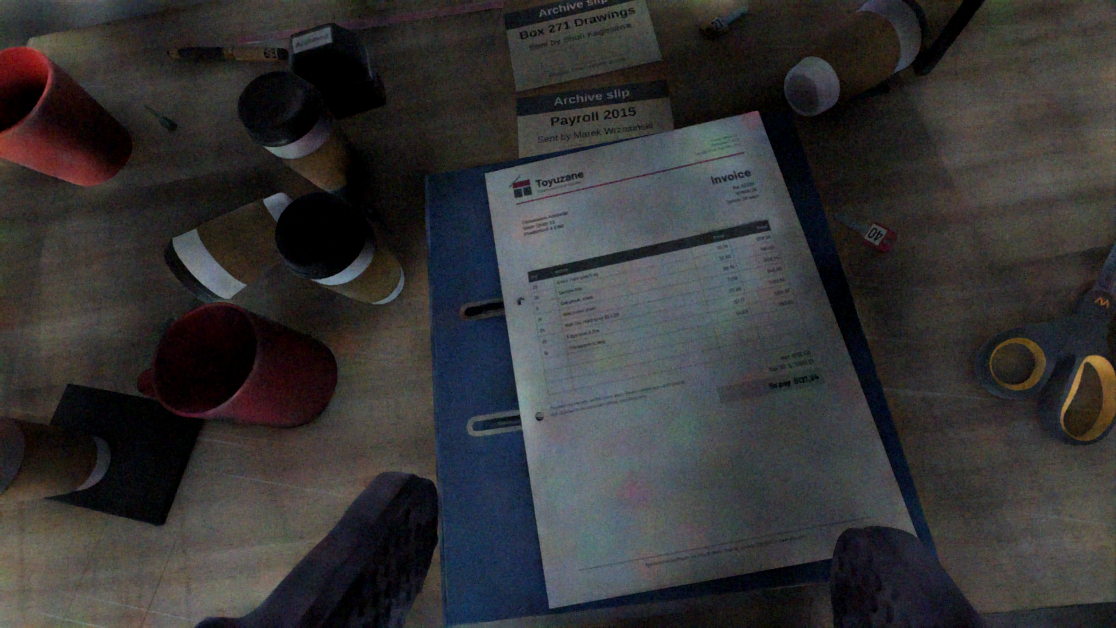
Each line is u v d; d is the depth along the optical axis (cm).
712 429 30.6
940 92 44.6
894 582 8.1
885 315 39.3
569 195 36.8
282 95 39.7
